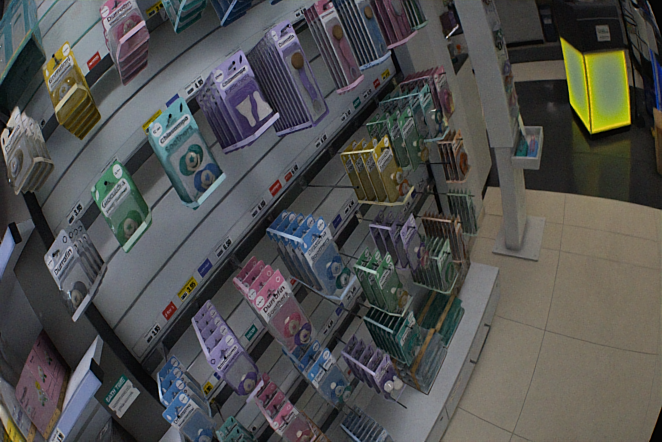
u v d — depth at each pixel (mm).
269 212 803
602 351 757
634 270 757
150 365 613
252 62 639
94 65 490
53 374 358
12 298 358
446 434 1129
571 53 1519
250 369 558
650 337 434
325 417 1050
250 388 519
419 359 1077
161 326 660
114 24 339
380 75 1085
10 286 333
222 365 519
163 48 607
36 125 335
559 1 1363
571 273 1168
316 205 946
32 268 364
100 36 489
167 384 529
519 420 930
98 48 492
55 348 423
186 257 701
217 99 516
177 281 688
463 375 1115
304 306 947
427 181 1335
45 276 391
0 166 272
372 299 903
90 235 534
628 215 952
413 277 1158
